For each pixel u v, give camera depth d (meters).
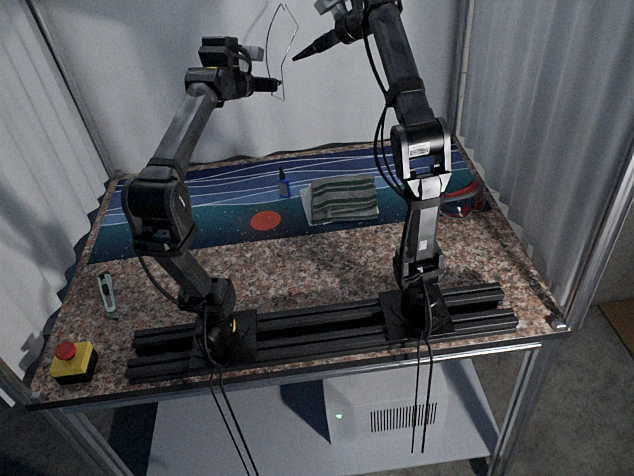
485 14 1.323
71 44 1.374
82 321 1.183
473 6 1.528
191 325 1.092
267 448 1.614
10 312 1.042
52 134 1.340
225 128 1.613
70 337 1.149
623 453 1.733
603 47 0.863
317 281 1.215
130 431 1.956
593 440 1.775
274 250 1.313
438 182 0.800
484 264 1.209
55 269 1.243
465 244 1.268
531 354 1.158
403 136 0.775
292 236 1.347
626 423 1.811
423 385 1.495
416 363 1.086
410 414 1.529
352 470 1.538
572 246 1.051
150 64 1.444
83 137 1.520
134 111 1.525
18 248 1.094
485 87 1.376
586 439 1.780
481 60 1.403
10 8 1.207
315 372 1.069
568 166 1.036
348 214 1.369
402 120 0.794
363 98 1.579
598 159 0.910
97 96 1.476
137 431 1.953
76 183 1.446
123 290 1.249
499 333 1.046
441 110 1.624
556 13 0.969
